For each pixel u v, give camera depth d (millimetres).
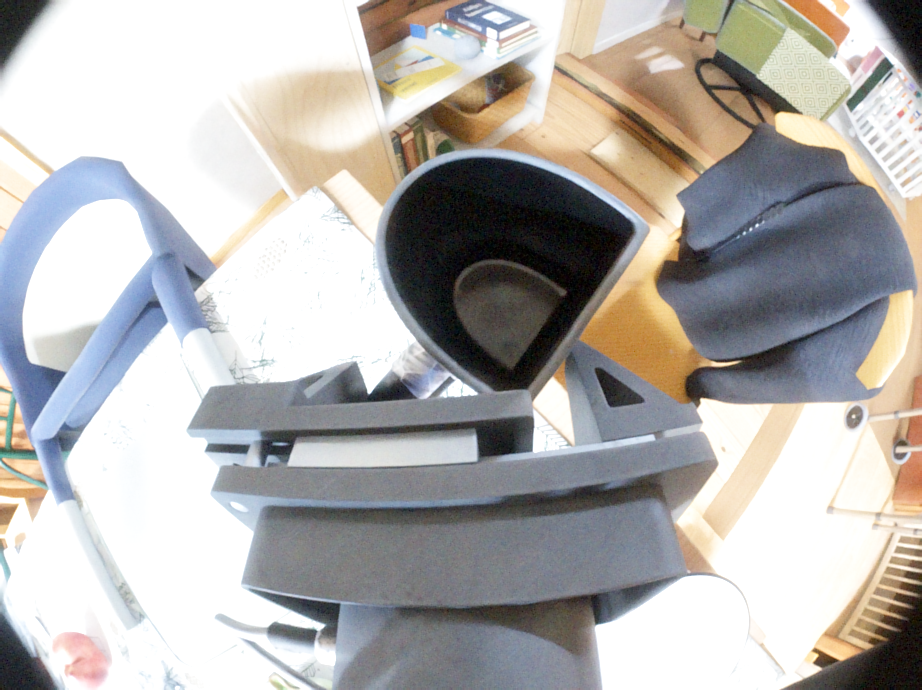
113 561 246
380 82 791
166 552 254
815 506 874
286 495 63
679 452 59
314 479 65
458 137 1145
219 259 1156
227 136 838
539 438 276
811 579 796
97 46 344
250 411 81
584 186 107
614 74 1336
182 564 252
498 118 1096
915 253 1106
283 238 320
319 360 296
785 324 368
